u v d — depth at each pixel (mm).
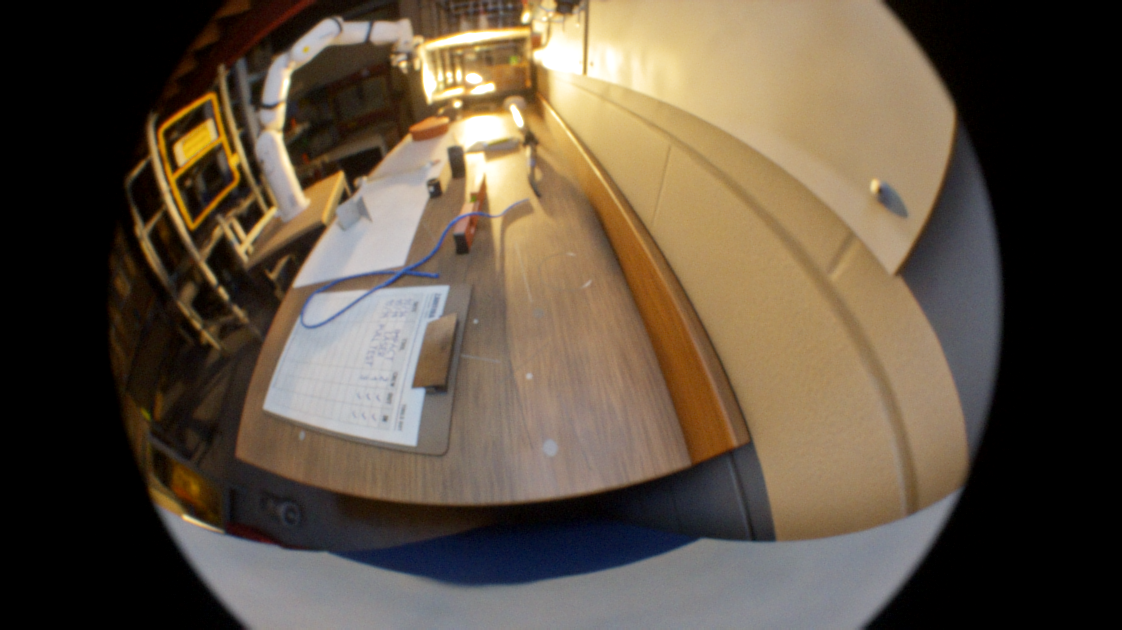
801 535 87
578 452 239
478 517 856
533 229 460
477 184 497
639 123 291
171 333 923
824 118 63
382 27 457
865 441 65
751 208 154
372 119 2600
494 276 388
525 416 262
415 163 713
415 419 248
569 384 285
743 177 154
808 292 116
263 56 635
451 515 850
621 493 544
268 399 233
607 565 181
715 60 116
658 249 304
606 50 275
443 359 276
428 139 881
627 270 370
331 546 627
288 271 1753
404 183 617
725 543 138
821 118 65
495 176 608
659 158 267
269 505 547
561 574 174
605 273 392
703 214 213
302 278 395
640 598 94
